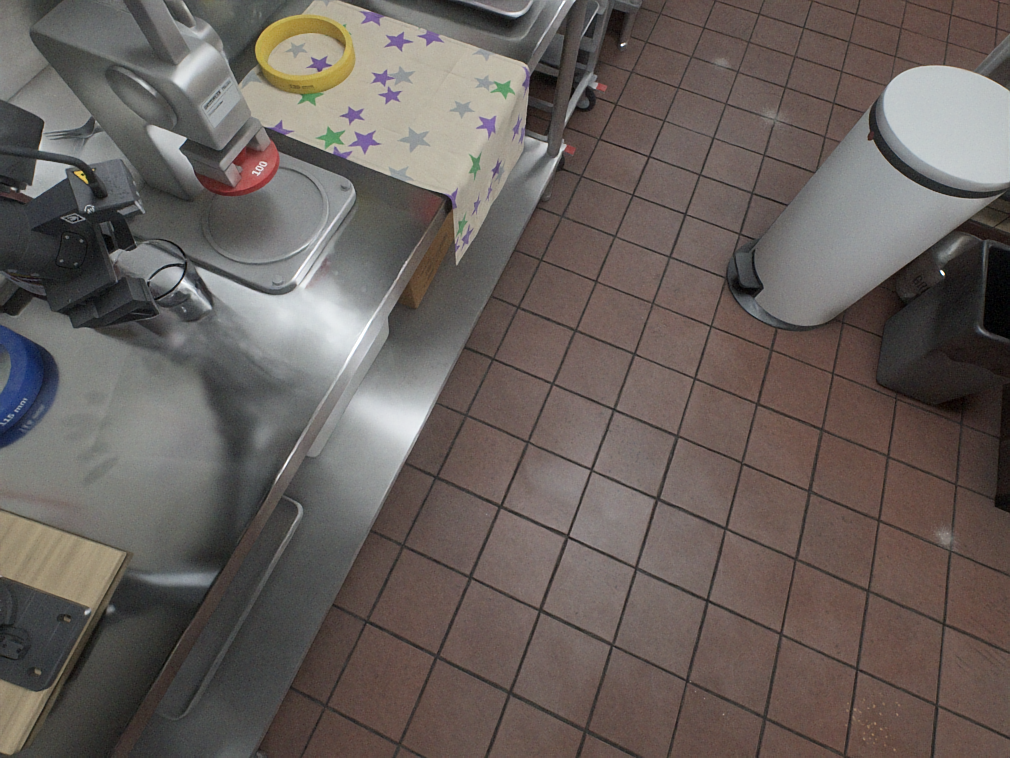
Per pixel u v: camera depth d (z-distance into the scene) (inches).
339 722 49.55
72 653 20.46
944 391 60.87
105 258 19.18
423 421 52.44
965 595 56.08
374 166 30.31
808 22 91.06
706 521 58.13
